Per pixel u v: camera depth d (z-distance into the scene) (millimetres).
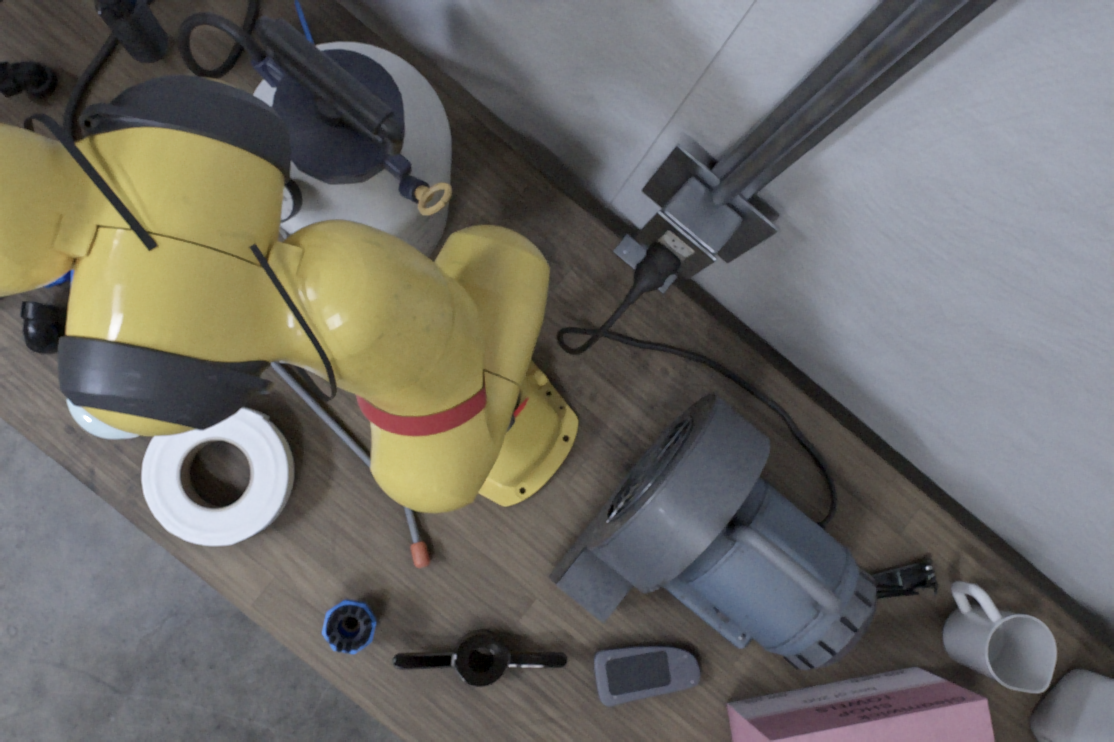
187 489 1201
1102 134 608
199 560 1227
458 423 835
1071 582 1343
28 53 1246
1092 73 573
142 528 1223
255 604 1230
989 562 1330
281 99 916
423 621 1249
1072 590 1368
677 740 1272
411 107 983
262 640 2114
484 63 1223
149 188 608
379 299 654
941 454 1270
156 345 601
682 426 1171
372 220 989
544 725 1256
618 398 1293
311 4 1286
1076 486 1069
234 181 625
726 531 1100
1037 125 641
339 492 1249
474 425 859
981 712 1139
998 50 608
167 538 1224
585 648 1268
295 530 1241
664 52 898
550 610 1266
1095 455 975
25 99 1242
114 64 1256
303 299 649
